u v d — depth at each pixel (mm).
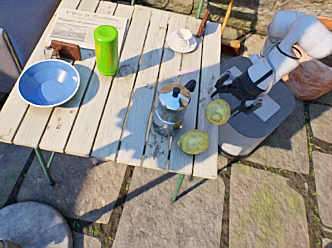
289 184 1649
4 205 1378
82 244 1331
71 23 1140
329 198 1632
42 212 1329
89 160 1565
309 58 1686
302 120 1923
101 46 864
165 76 1062
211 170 877
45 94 941
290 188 1635
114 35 860
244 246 1425
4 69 1238
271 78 720
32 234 1264
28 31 1429
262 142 1753
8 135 850
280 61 696
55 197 1433
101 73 985
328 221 1555
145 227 1412
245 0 2155
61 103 875
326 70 1655
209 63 1130
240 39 2299
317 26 636
